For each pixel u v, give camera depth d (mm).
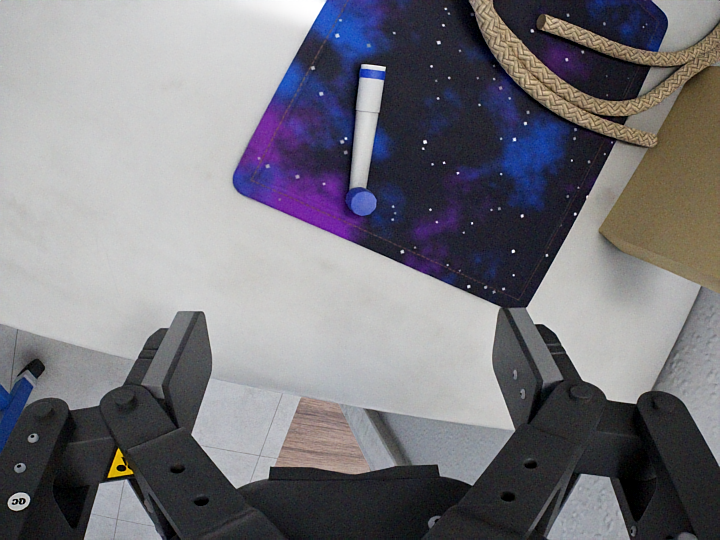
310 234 260
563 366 132
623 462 111
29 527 78
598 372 343
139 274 243
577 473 117
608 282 322
